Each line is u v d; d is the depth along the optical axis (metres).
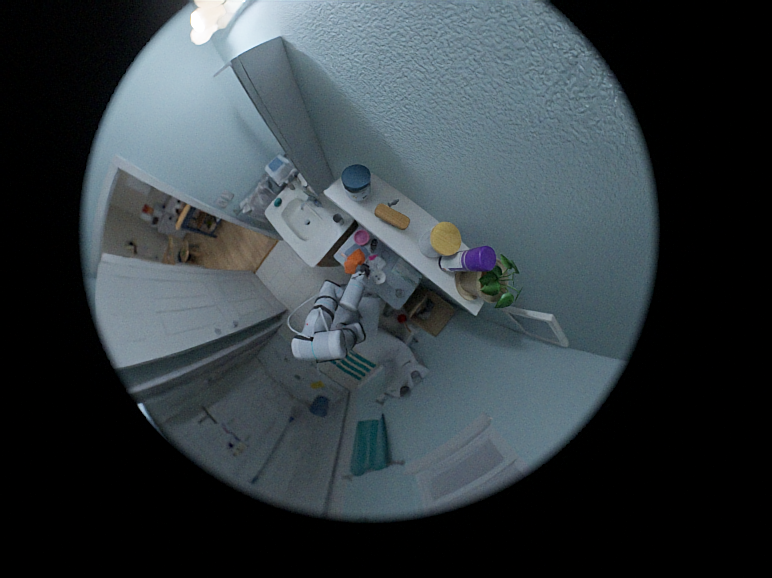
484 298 0.227
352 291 0.676
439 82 0.110
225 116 0.463
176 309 0.378
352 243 1.096
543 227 0.134
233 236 1.953
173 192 0.387
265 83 0.180
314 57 0.149
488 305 0.565
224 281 1.106
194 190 0.543
